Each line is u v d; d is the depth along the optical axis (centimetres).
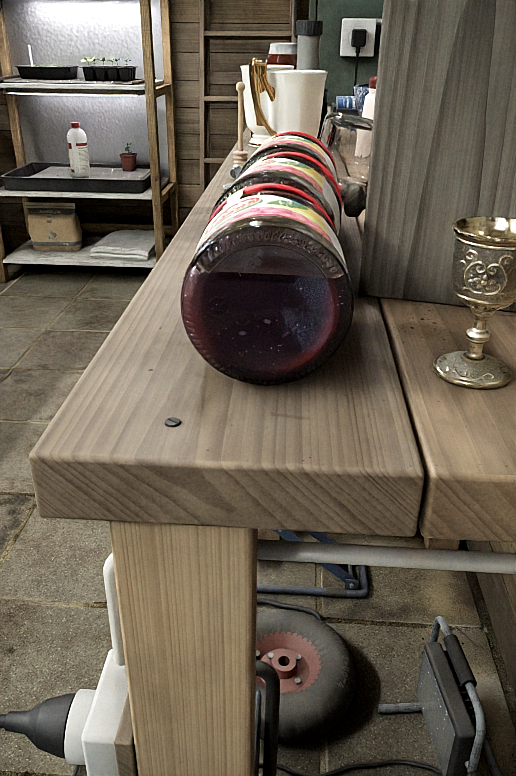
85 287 311.4
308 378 35.8
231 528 31.4
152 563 32.8
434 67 39.6
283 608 136.6
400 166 42.6
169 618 34.5
